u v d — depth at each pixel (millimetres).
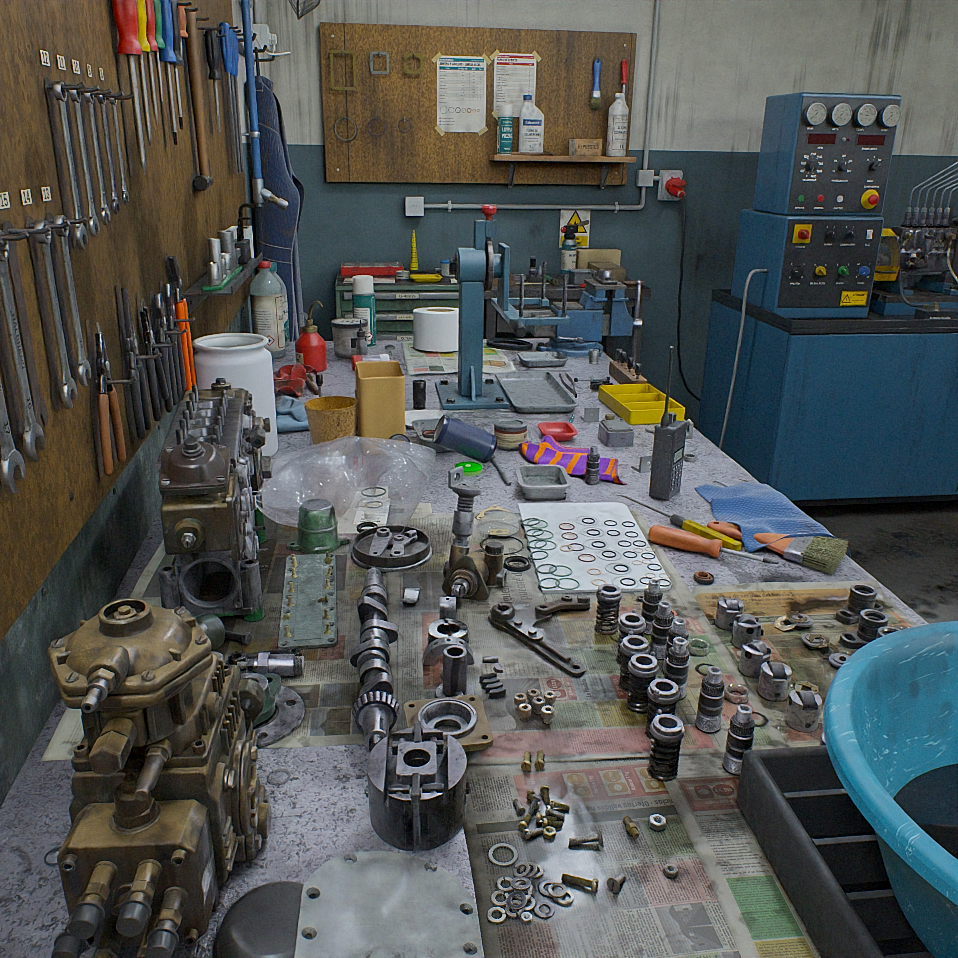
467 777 795
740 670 963
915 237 3594
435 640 972
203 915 592
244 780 657
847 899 601
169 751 591
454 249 3944
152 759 577
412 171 3763
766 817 707
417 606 1089
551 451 1615
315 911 618
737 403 3785
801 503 3585
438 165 3769
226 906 657
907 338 3364
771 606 1104
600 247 4028
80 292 959
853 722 605
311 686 926
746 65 3827
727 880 687
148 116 1219
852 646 1011
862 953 565
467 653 965
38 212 840
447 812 711
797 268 3364
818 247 3368
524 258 4000
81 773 595
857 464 3534
